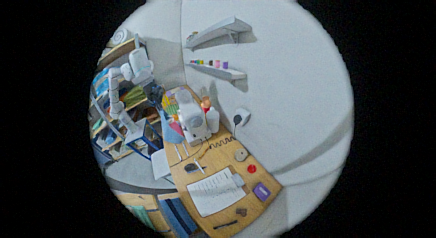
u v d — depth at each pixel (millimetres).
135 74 196
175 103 907
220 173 376
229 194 280
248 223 127
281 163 270
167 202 216
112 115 258
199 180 336
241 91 358
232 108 474
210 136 554
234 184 325
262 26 131
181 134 515
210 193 282
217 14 207
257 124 347
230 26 159
